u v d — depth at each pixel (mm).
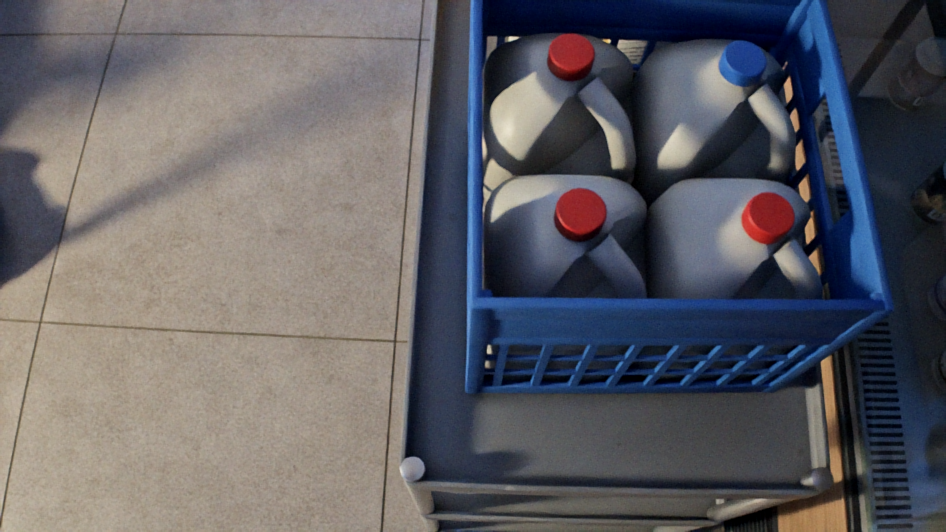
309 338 1761
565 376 824
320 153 1937
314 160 1929
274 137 1951
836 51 700
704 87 728
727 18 777
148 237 1843
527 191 696
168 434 1671
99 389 1703
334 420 1694
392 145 1949
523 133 731
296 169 1919
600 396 861
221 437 1673
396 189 1904
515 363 779
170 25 2077
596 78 715
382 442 1679
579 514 1150
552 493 816
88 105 1978
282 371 1731
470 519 1130
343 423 1692
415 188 1906
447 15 1049
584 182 698
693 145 737
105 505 1609
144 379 1715
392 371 1740
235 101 1989
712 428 850
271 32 2072
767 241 650
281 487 1637
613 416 853
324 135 1956
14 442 1651
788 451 841
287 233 1855
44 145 1932
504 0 759
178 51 2045
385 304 1795
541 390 835
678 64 753
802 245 766
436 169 961
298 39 2065
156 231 1849
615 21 786
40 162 1913
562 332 657
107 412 1684
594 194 649
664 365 751
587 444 841
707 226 682
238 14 2094
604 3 762
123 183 1895
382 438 1682
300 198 1890
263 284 1806
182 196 1885
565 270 661
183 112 1974
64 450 1649
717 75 725
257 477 1643
